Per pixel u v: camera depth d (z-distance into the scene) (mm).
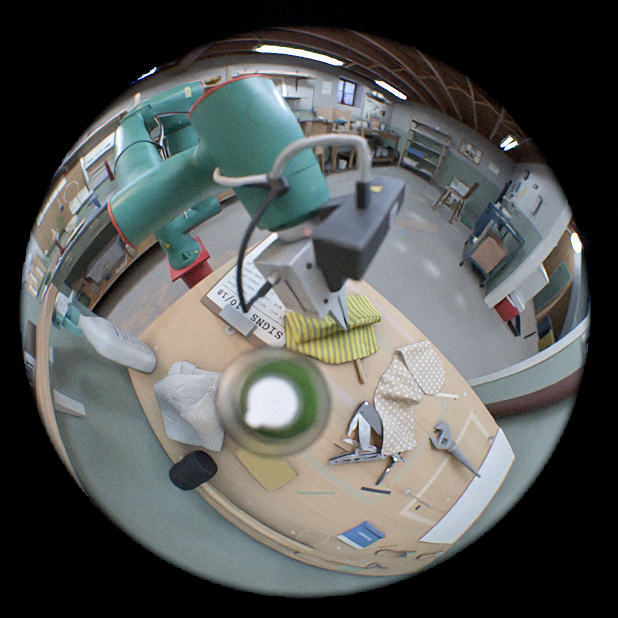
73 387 85
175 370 272
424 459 225
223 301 368
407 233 1678
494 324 1207
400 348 327
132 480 86
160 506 85
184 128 200
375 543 114
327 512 183
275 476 212
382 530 139
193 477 162
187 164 115
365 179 79
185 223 463
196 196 151
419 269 1435
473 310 1268
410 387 298
